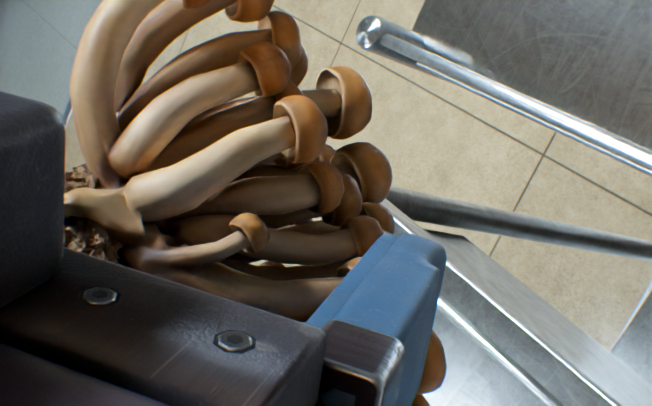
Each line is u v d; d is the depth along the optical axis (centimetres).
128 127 16.0
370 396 9.7
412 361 12.2
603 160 134.2
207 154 15.7
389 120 169.0
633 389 50.0
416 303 11.8
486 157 150.7
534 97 46.3
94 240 15.3
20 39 307.2
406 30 51.8
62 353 8.4
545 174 141.5
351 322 10.9
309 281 16.5
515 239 144.1
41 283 9.3
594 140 39.0
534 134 144.1
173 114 16.2
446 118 158.5
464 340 47.6
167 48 233.3
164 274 15.3
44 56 290.4
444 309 43.8
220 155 15.8
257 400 8.0
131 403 7.5
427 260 13.5
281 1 199.2
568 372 42.7
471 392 46.8
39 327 8.6
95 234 15.3
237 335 9.0
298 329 9.3
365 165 20.6
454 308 43.7
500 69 48.2
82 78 15.8
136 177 15.6
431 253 13.8
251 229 15.3
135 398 7.7
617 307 129.3
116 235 15.4
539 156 142.8
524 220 70.2
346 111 20.4
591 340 55.1
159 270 15.3
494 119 150.5
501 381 45.5
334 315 11.2
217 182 15.7
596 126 39.3
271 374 8.4
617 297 129.5
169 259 15.2
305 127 16.6
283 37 18.5
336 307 11.4
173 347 8.6
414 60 52.6
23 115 8.4
